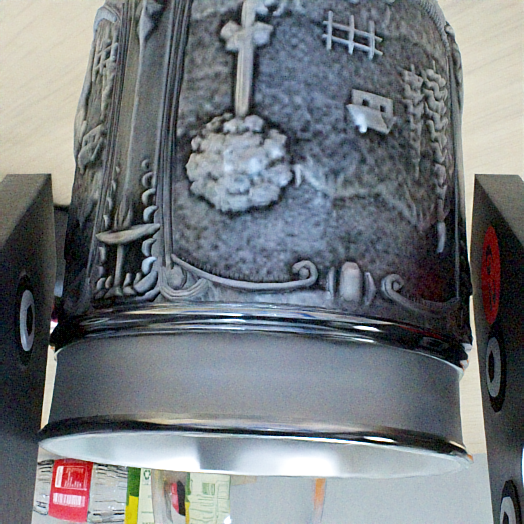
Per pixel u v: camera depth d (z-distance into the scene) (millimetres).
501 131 220
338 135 107
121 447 132
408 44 115
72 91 211
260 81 108
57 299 120
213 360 101
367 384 102
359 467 135
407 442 102
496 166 239
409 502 1614
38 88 211
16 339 104
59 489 945
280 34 109
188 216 105
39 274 115
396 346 105
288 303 102
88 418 105
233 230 104
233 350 101
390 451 132
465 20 177
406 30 115
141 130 110
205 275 102
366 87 110
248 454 139
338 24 110
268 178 104
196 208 105
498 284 107
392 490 1601
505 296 106
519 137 223
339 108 108
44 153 244
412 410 105
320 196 105
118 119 113
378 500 1584
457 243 117
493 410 111
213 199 104
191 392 100
